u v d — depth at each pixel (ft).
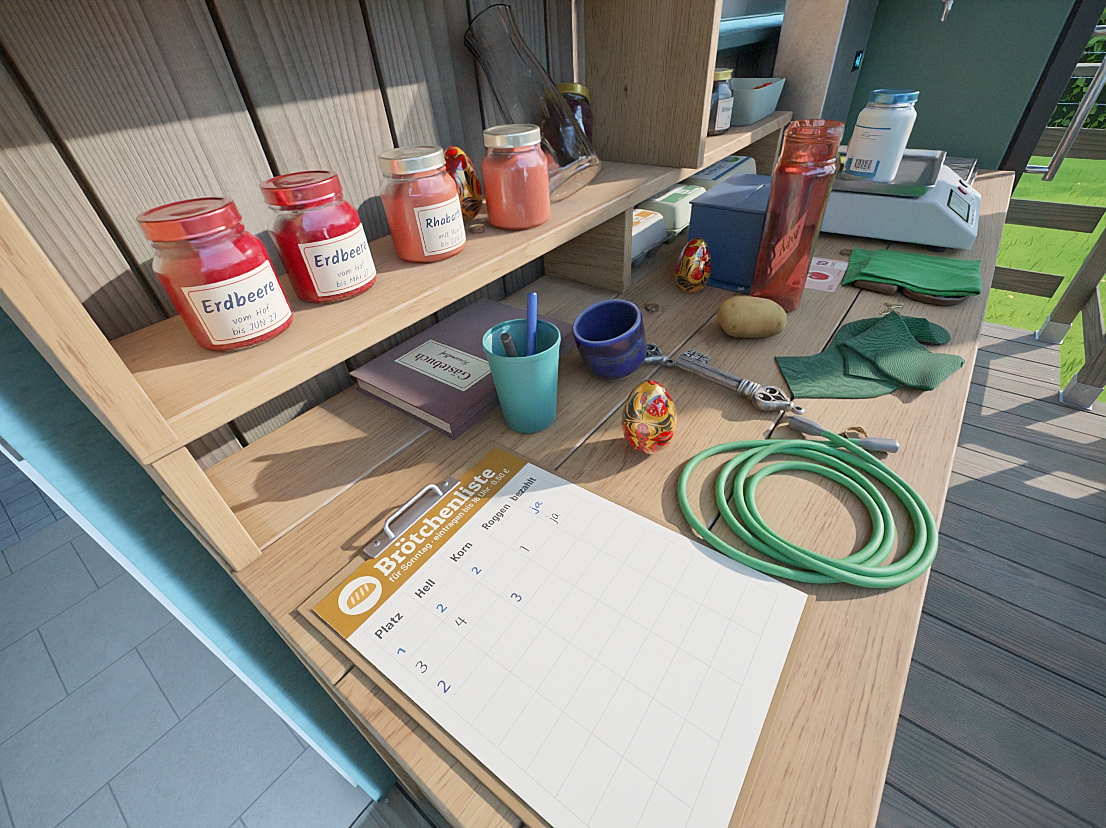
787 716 0.971
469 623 1.148
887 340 1.918
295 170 1.609
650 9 2.126
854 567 1.162
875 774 0.890
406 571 1.270
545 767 0.917
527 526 1.359
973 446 5.569
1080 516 4.758
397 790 3.376
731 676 1.022
